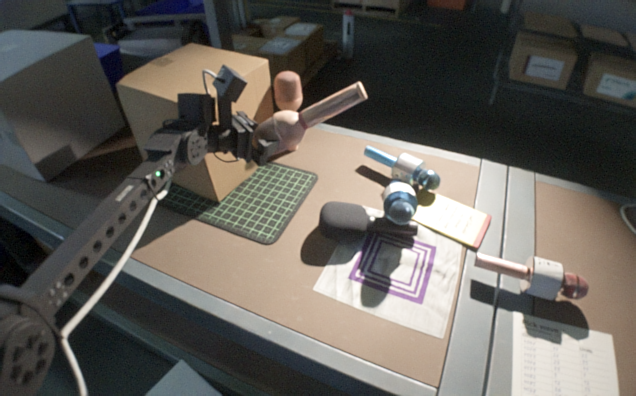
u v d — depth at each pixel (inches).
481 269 32.27
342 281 31.65
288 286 31.43
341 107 28.49
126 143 48.43
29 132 38.72
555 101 125.13
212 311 29.81
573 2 190.37
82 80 43.33
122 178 42.88
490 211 37.60
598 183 91.99
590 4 186.73
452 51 158.76
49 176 42.56
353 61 151.45
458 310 29.36
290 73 39.90
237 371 48.14
